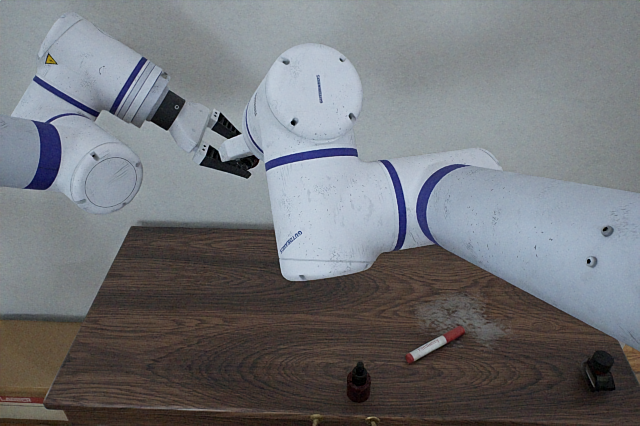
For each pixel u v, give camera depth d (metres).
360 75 1.038
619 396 0.896
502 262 0.389
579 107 1.057
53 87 0.761
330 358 0.959
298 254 0.537
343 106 0.535
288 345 0.982
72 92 0.768
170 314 1.042
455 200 0.462
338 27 0.984
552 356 0.960
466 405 0.884
